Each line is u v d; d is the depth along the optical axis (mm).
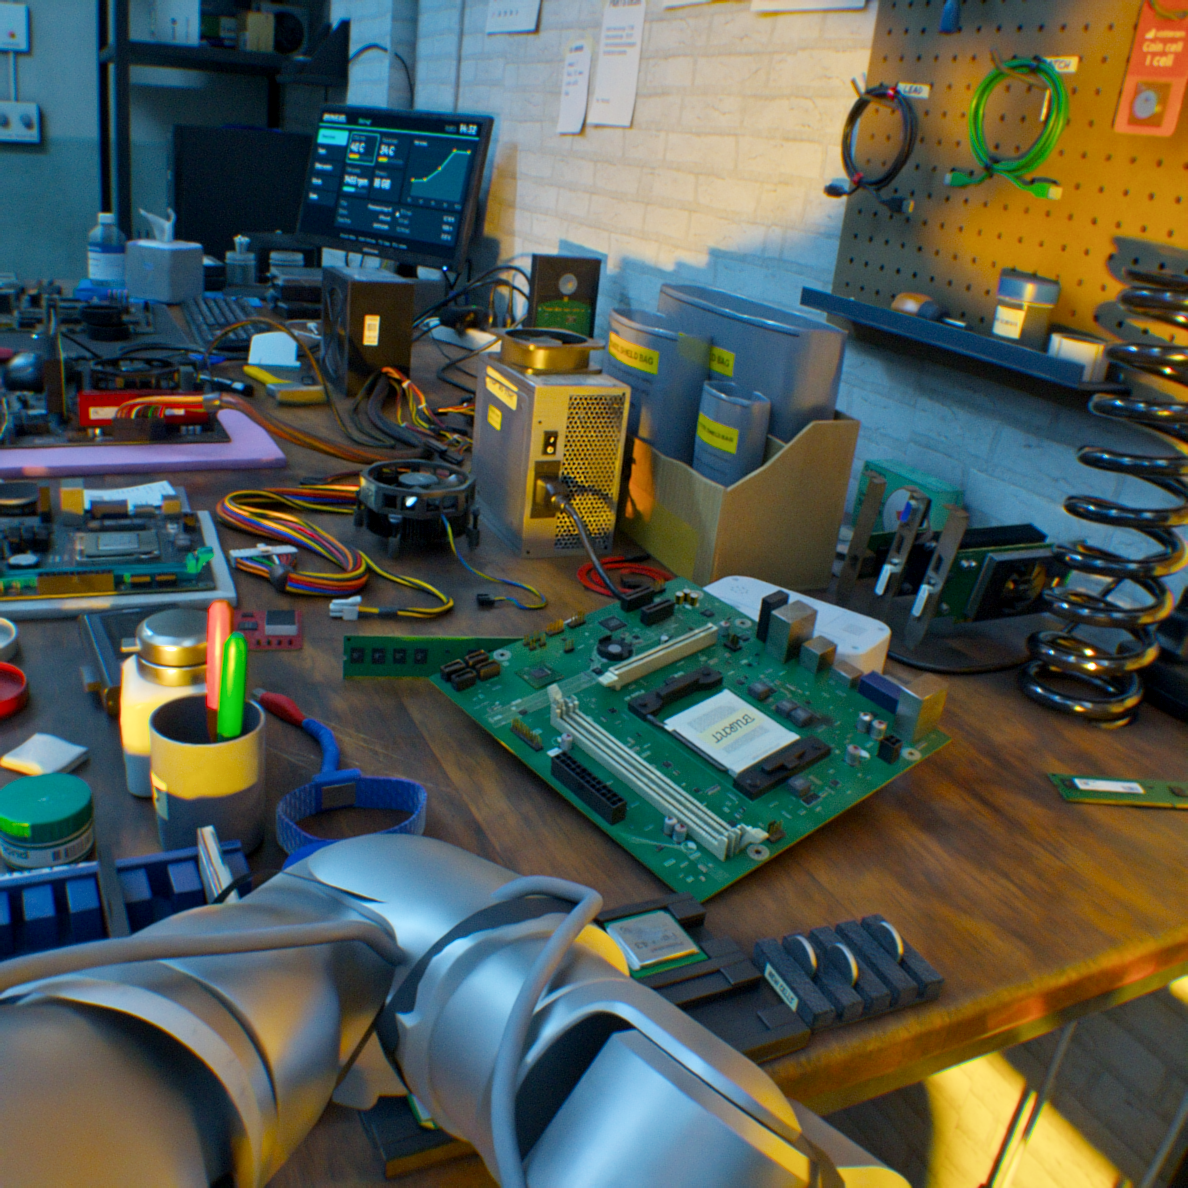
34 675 679
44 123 3481
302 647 756
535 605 865
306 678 715
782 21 1244
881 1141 1241
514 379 940
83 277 3718
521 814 597
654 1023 249
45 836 498
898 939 495
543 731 645
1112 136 846
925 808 644
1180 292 660
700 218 1437
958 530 795
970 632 906
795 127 1243
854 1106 1283
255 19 2868
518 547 959
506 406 961
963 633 903
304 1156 381
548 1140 236
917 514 830
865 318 1044
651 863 557
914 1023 477
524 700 669
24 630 734
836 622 776
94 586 772
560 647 720
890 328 1015
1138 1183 918
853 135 1156
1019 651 879
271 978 255
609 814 577
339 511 1015
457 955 285
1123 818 653
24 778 524
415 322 2006
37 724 627
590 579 928
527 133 1905
